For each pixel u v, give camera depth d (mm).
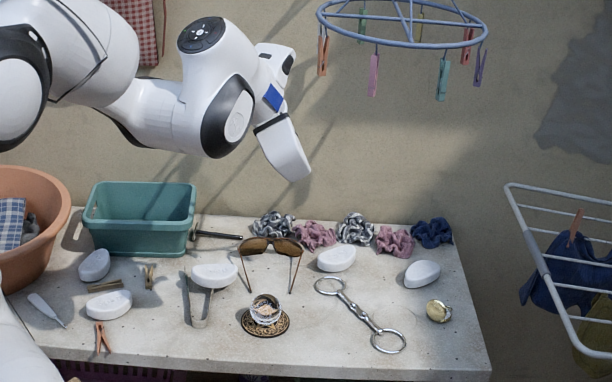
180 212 1606
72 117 1560
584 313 1453
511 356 1895
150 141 947
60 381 688
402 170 1618
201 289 1415
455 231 1696
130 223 1431
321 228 1620
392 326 1348
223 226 1623
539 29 1451
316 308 1385
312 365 1246
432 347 1300
